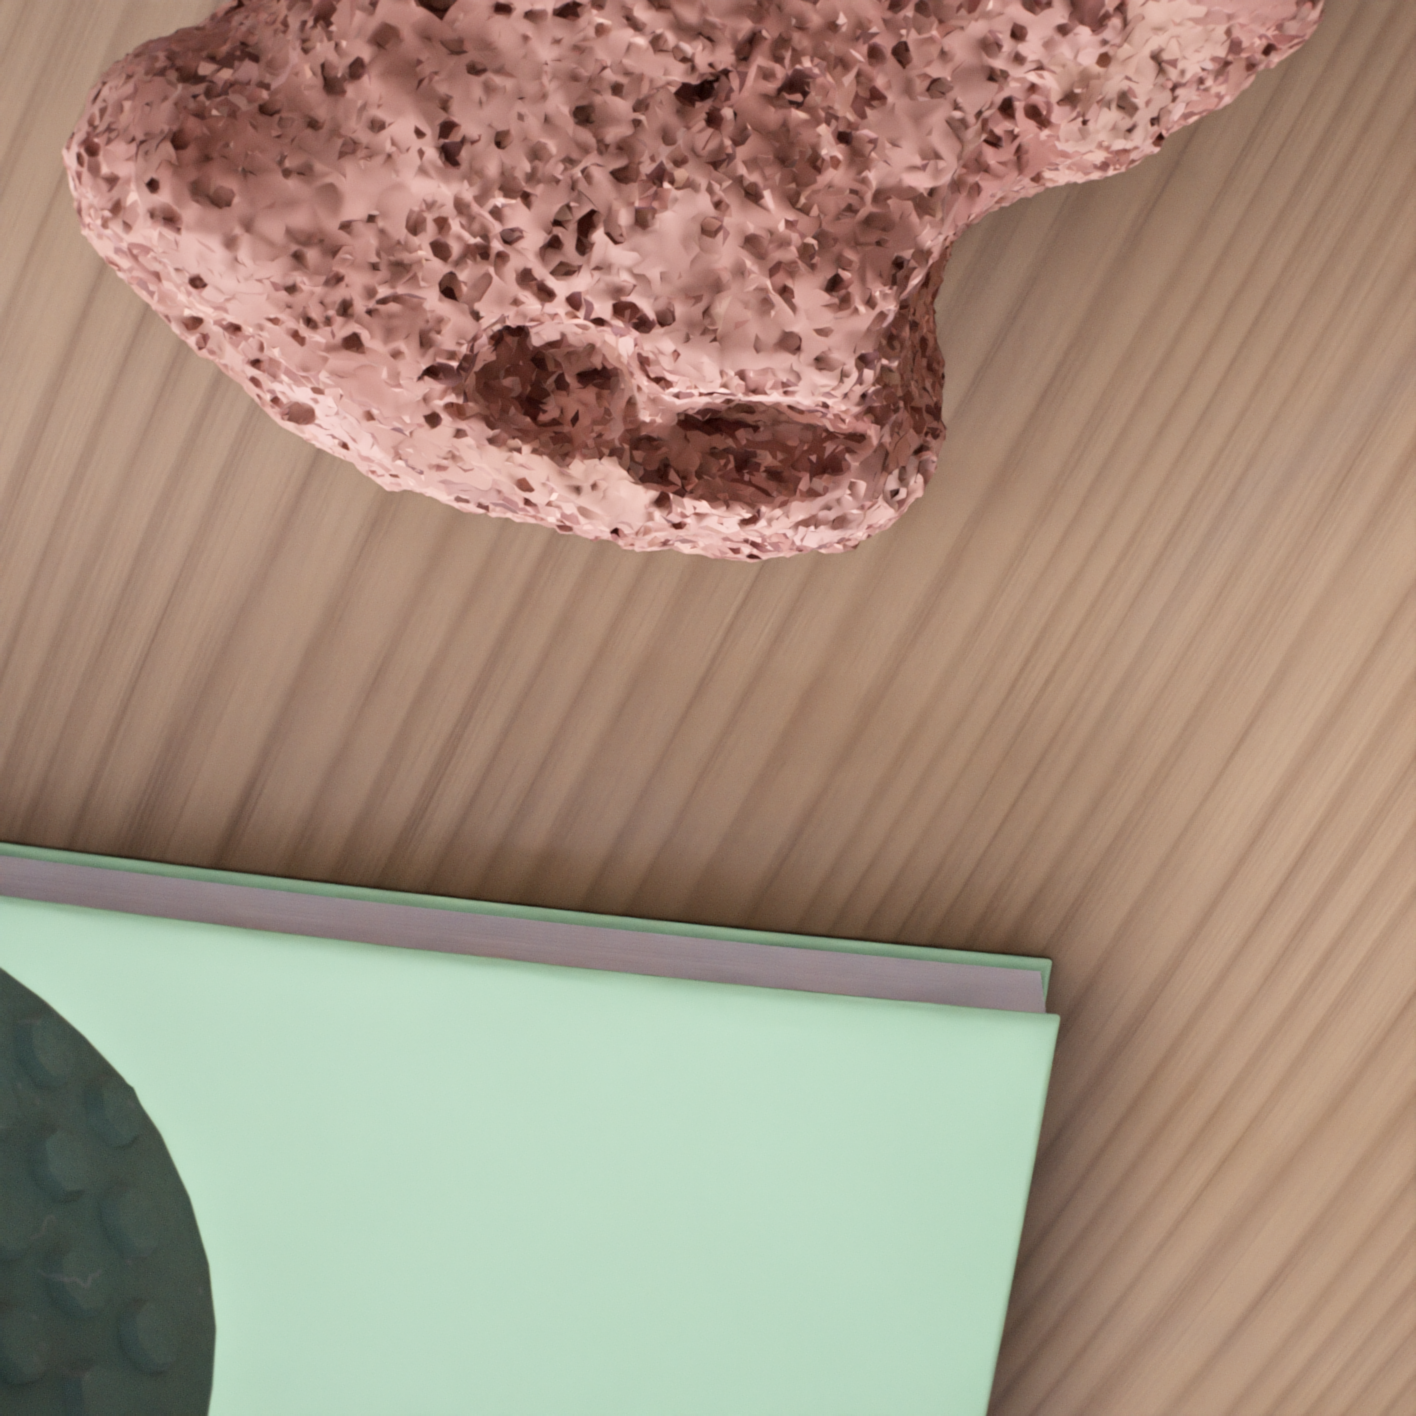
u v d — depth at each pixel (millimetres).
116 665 159
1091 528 151
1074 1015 164
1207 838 159
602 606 155
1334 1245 170
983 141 111
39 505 155
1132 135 113
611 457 118
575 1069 157
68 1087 82
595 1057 156
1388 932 160
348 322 113
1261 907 160
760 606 155
